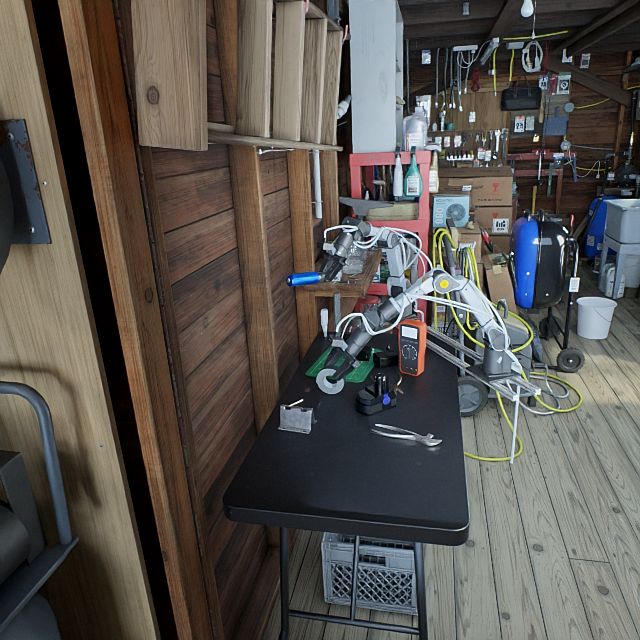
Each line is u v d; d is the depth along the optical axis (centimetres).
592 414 291.1
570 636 164.8
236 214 159.6
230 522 162.9
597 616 171.1
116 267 88.7
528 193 632.5
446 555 199.4
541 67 585.0
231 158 154.1
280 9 135.0
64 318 92.4
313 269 229.5
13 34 76.9
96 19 78.9
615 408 295.9
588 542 201.8
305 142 173.4
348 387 175.9
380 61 281.1
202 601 122.4
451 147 622.0
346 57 337.3
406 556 166.7
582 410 295.7
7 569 82.6
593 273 565.5
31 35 76.6
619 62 567.8
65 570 115.8
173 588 112.9
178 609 114.9
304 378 184.1
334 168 275.9
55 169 82.9
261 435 149.9
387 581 171.8
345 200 287.1
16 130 81.6
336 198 281.0
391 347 207.0
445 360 192.8
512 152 620.8
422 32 414.1
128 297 90.2
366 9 274.0
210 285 144.1
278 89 141.8
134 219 90.7
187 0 78.0
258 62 111.7
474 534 209.1
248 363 176.3
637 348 372.8
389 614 176.0
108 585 114.4
